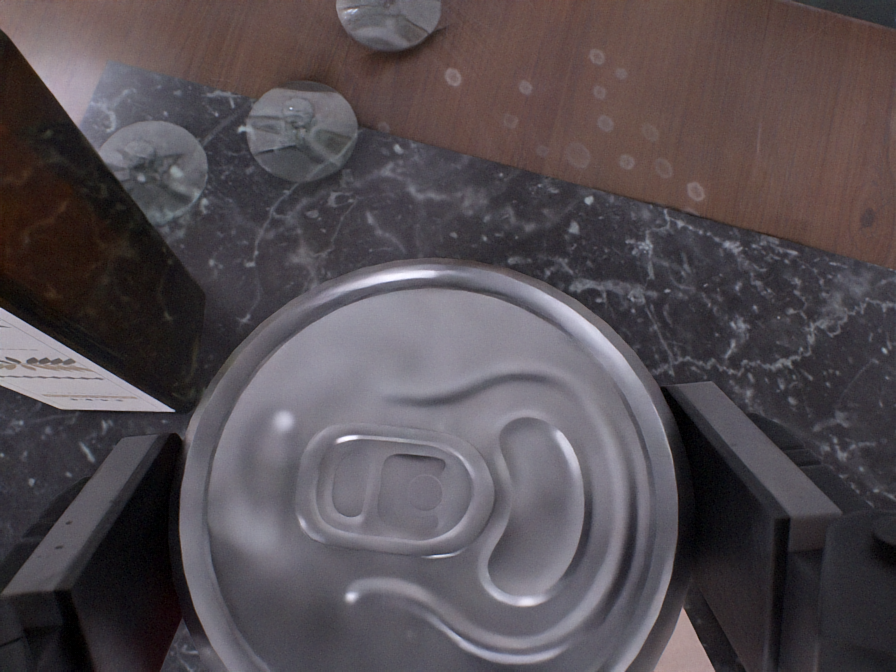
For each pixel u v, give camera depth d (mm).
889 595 61
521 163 374
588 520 91
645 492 92
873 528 67
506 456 93
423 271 102
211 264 351
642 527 91
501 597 88
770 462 84
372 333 99
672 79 391
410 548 89
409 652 87
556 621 88
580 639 87
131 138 363
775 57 398
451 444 92
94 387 272
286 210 359
